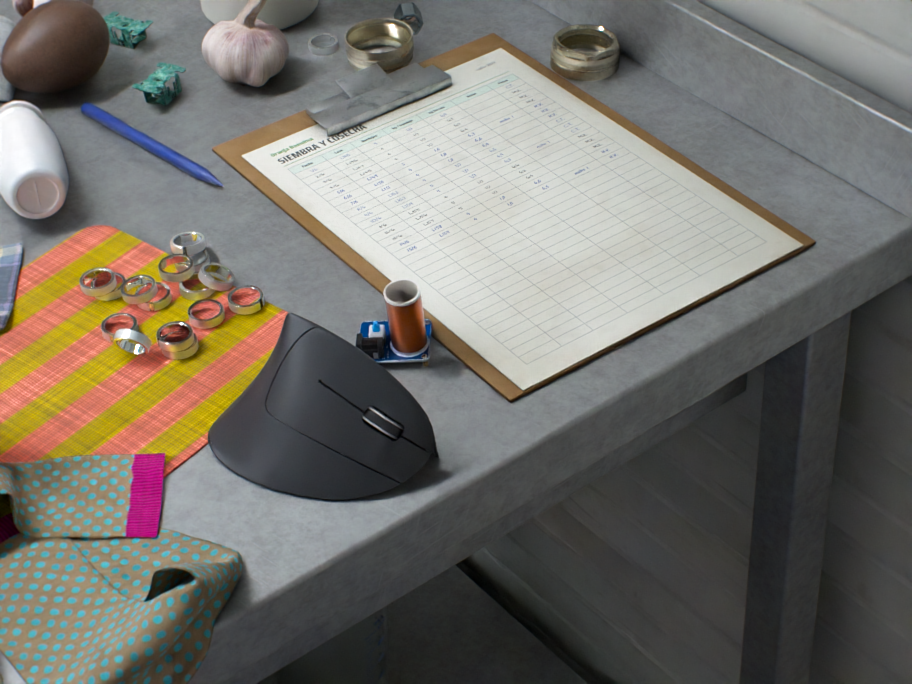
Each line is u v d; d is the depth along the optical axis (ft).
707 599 5.125
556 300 3.575
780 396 4.058
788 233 3.717
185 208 3.878
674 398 3.490
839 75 3.838
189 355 3.494
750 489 4.732
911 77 3.678
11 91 4.198
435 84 4.156
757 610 4.495
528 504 3.874
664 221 3.758
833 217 3.770
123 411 3.386
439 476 3.231
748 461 4.687
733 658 5.147
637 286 3.599
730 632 5.101
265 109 4.161
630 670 5.656
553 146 3.982
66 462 3.271
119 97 4.223
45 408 3.401
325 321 3.572
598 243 3.710
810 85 3.821
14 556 3.100
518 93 4.149
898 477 4.237
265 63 4.157
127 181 3.963
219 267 3.669
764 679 4.602
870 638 4.589
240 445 3.250
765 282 3.614
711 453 4.805
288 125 4.089
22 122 3.887
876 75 3.753
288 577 3.060
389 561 3.181
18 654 2.939
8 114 3.962
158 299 3.637
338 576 3.113
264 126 4.090
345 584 3.136
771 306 3.558
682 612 5.262
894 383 4.110
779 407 4.077
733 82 4.011
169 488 3.233
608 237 3.724
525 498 3.343
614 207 3.802
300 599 3.079
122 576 3.064
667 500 5.082
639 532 5.265
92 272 3.653
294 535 3.134
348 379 3.166
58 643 2.957
